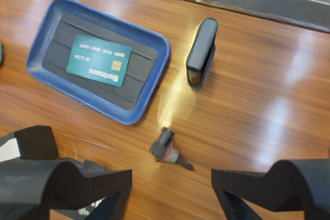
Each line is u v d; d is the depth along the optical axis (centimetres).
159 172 24.3
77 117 26.9
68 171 5.8
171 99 24.3
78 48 26.4
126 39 25.3
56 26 27.7
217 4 23.7
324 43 21.1
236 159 22.5
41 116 28.1
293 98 21.5
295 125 21.4
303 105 21.3
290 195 5.1
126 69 25.2
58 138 27.4
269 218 21.5
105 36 26.0
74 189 6.1
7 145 21.5
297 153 21.2
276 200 5.7
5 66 29.8
